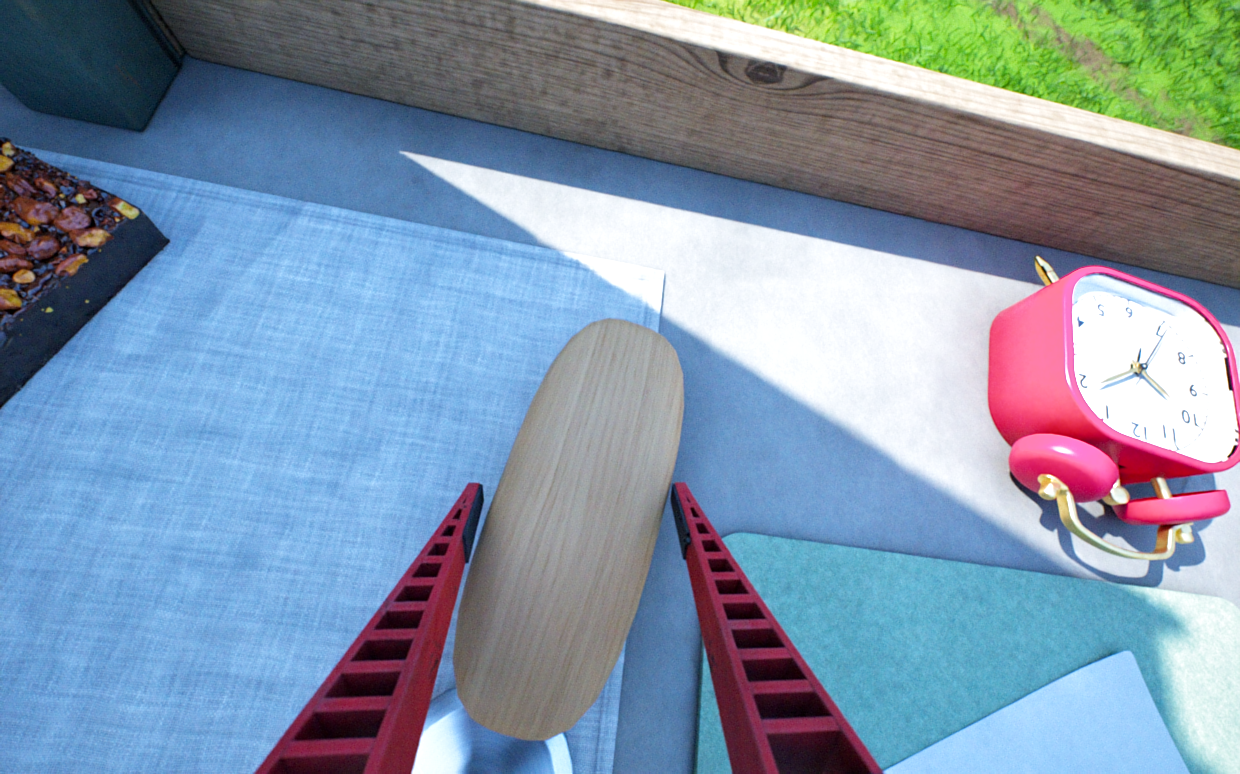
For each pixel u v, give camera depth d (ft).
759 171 0.928
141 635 0.581
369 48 0.787
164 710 0.563
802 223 0.945
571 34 0.730
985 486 0.830
